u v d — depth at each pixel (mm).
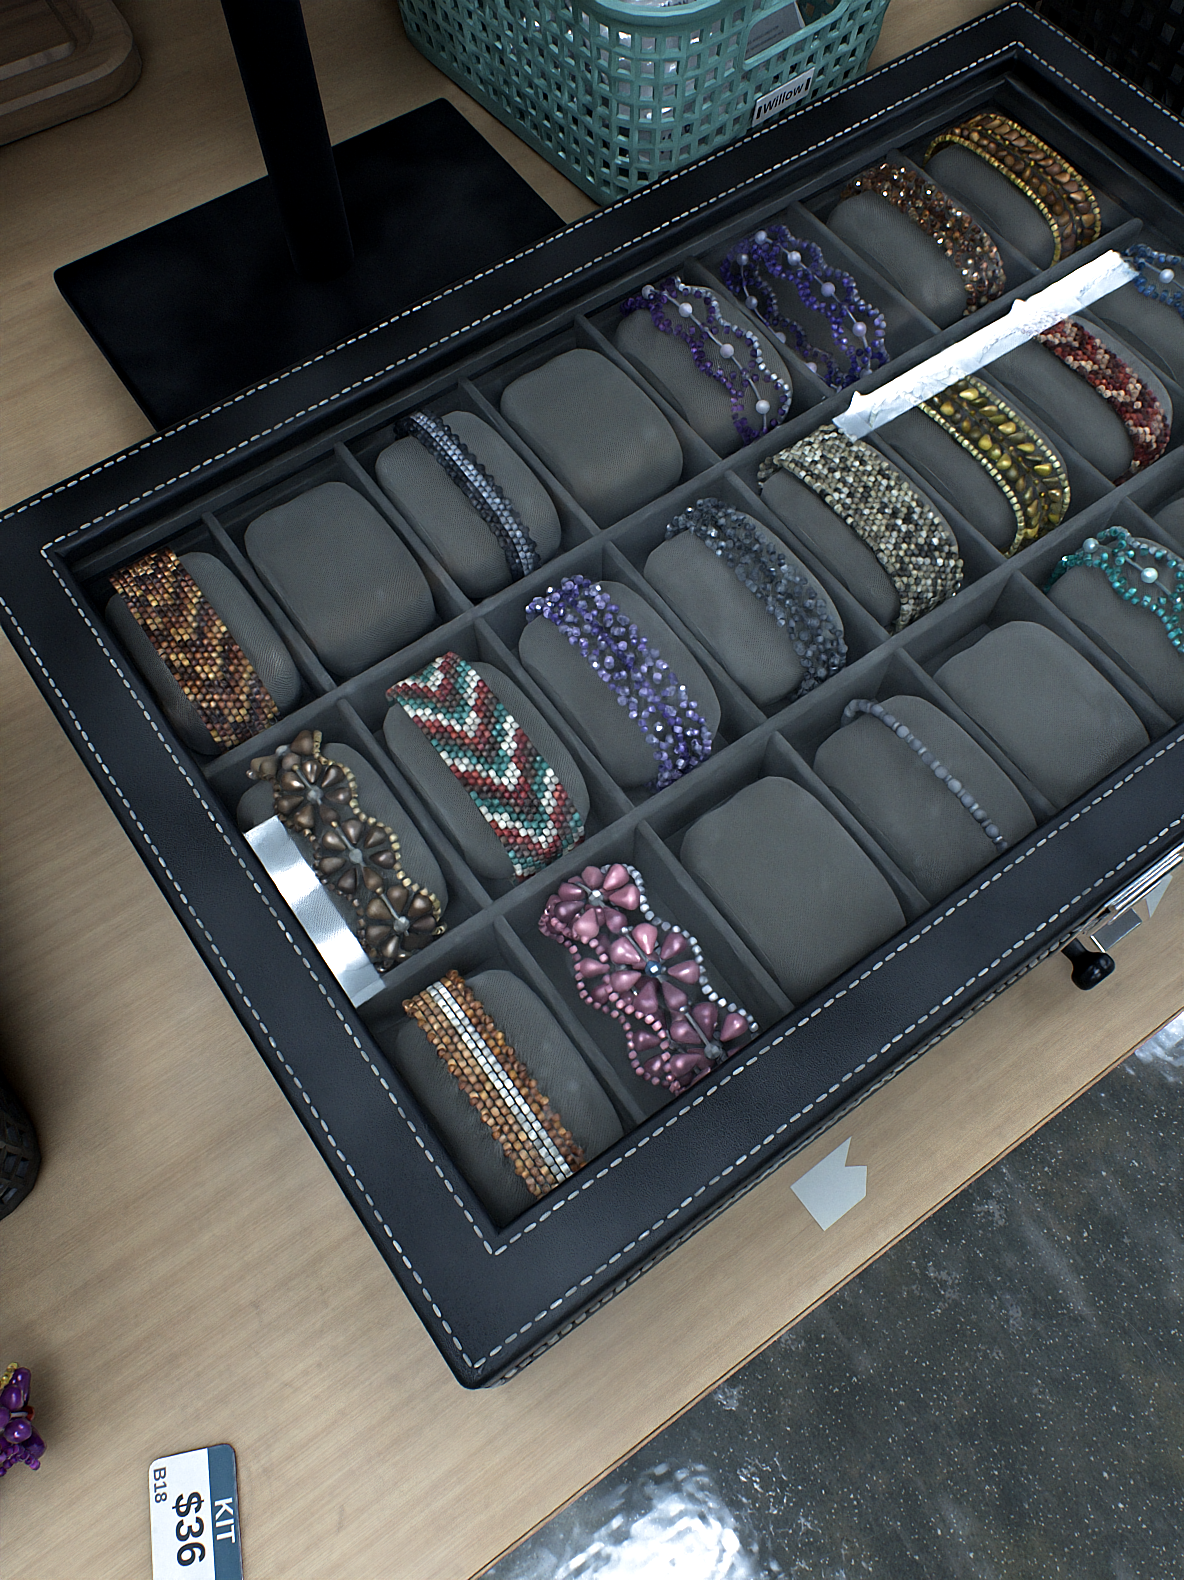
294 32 463
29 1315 392
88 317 551
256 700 403
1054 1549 794
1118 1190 888
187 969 440
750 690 415
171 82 642
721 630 412
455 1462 375
